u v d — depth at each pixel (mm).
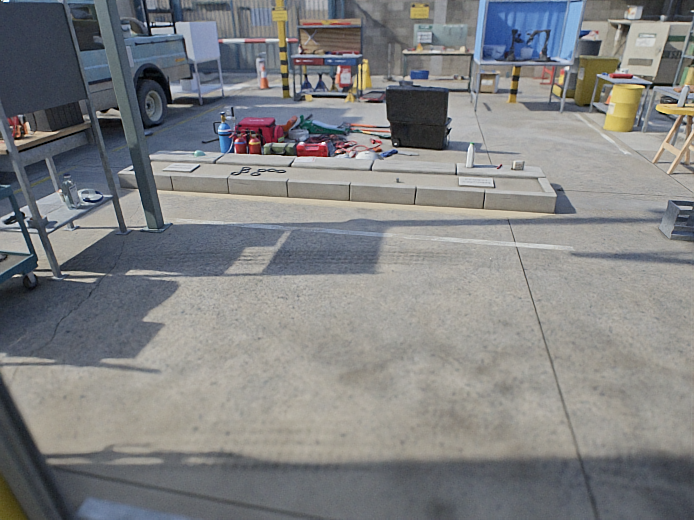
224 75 13030
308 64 8858
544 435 1794
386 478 1637
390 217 3746
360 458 1713
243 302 2659
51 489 1408
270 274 2943
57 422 1876
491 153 5427
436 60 12071
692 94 5445
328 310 2577
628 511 1510
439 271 2952
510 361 2181
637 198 4072
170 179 4319
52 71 2744
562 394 1986
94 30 5903
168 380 2092
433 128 5438
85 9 5809
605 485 1597
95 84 5679
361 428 1838
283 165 4543
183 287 2813
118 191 4391
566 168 4878
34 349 2296
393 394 2001
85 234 3523
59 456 1729
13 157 2536
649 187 4327
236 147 4895
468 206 3883
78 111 3069
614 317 2483
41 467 1354
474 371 2123
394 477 1640
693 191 4221
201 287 2811
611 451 1722
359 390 2025
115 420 1885
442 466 1677
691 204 3364
